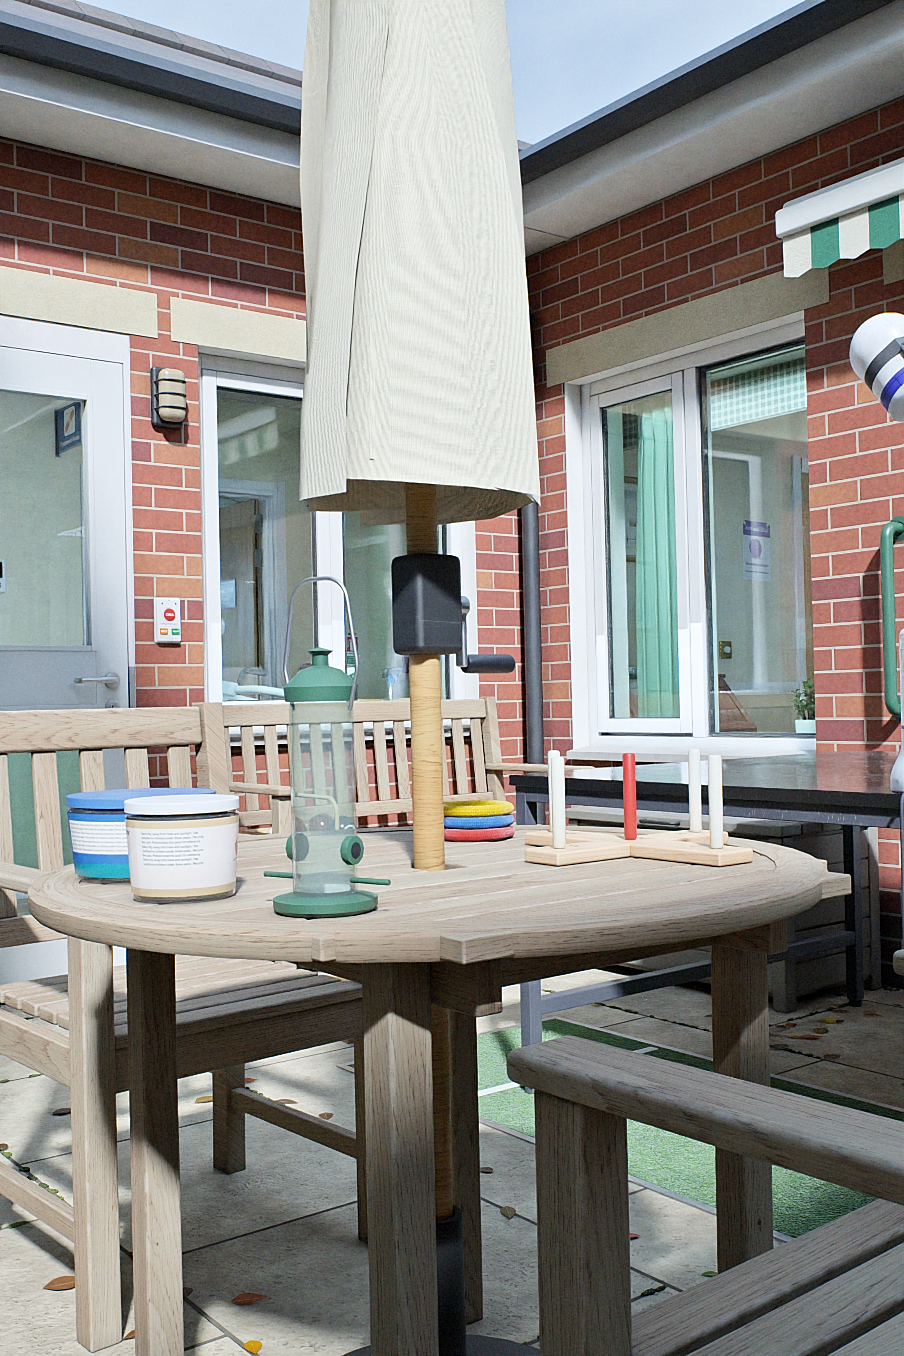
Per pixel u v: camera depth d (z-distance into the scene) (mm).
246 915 1215
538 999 2981
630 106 4199
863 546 4025
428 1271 1181
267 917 1201
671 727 4779
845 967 3842
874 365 2311
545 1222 928
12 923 2266
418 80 1455
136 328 4309
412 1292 1170
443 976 1178
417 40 1460
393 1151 1163
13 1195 2051
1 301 4037
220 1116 2530
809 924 3744
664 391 4809
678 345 4622
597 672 5087
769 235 4299
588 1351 900
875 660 3995
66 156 4178
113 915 1219
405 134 1449
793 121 4063
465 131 1457
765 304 4312
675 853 1523
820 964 3771
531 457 1474
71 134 4052
